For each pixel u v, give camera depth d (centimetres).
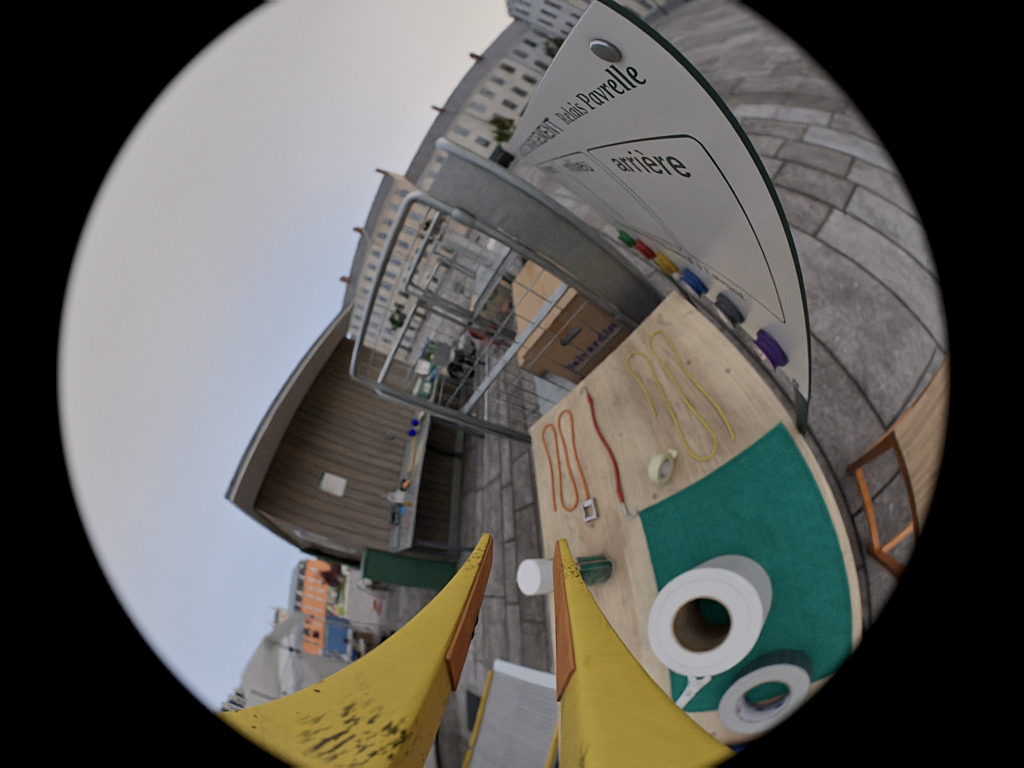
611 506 45.6
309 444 246.0
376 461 285.9
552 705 67.0
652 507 37.7
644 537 36.2
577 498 53.9
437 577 232.0
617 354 61.1
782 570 13.7
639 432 47.3
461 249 155.1
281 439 225.9
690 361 41.9
